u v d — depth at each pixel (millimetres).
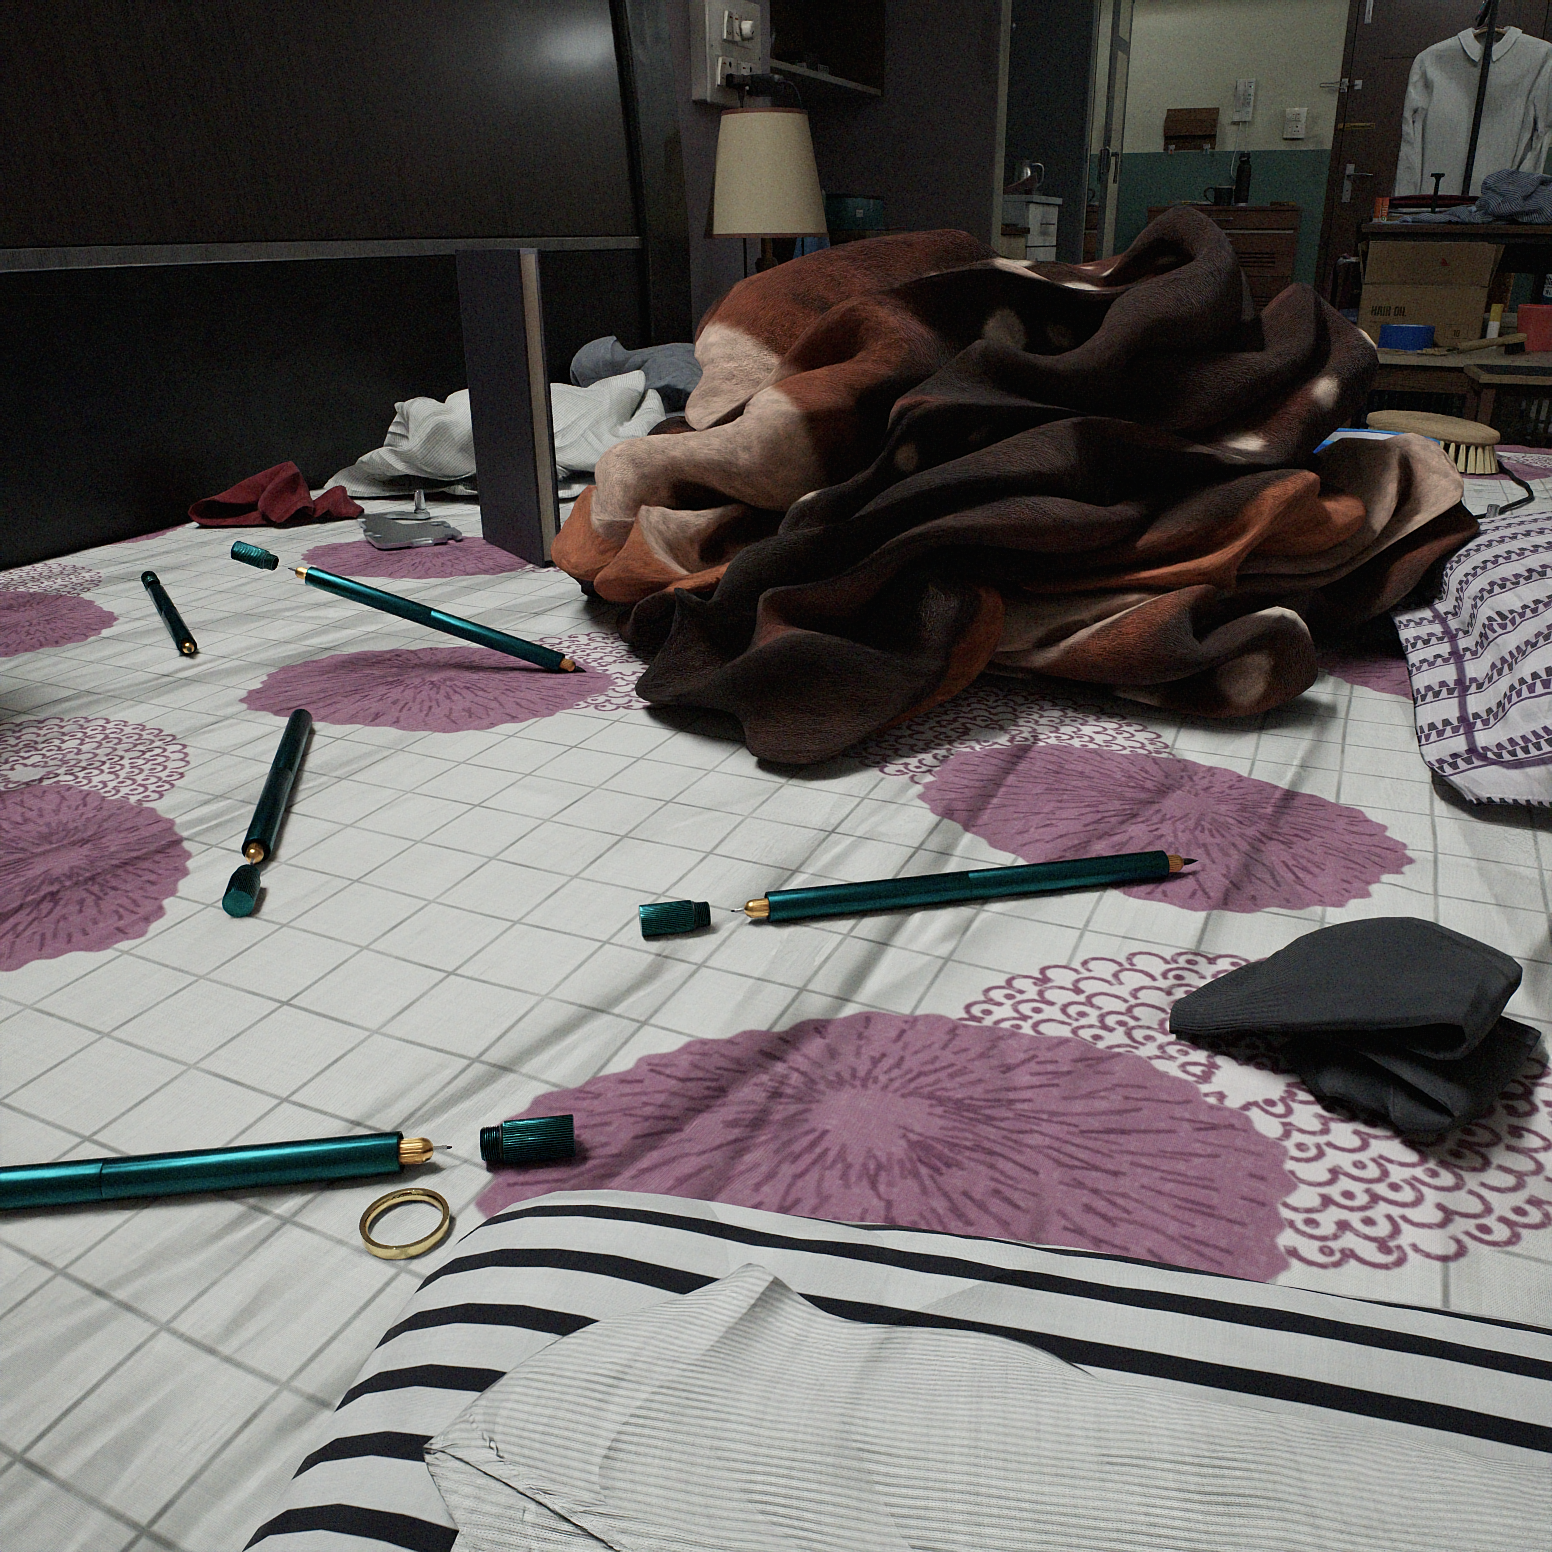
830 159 3999
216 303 1005
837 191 4028
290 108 1049
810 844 459
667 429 816
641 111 1525
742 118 1665
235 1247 277
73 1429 233
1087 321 691
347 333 1143
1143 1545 170
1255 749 539
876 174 3959
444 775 522
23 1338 252
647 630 711
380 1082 332
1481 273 2780
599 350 1424
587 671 644
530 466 825
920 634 543
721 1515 178
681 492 654
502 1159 298
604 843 462
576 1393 195
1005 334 671
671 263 1627
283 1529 189
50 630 726
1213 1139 306
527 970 382
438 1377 211
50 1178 284
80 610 765
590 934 402
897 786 506
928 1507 177
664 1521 178
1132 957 384
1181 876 432
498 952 392
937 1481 180
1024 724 569
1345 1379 213
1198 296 604
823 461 637
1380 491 664
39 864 450
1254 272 6703
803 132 1688
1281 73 6603
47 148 857
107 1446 229
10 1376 244
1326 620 660
